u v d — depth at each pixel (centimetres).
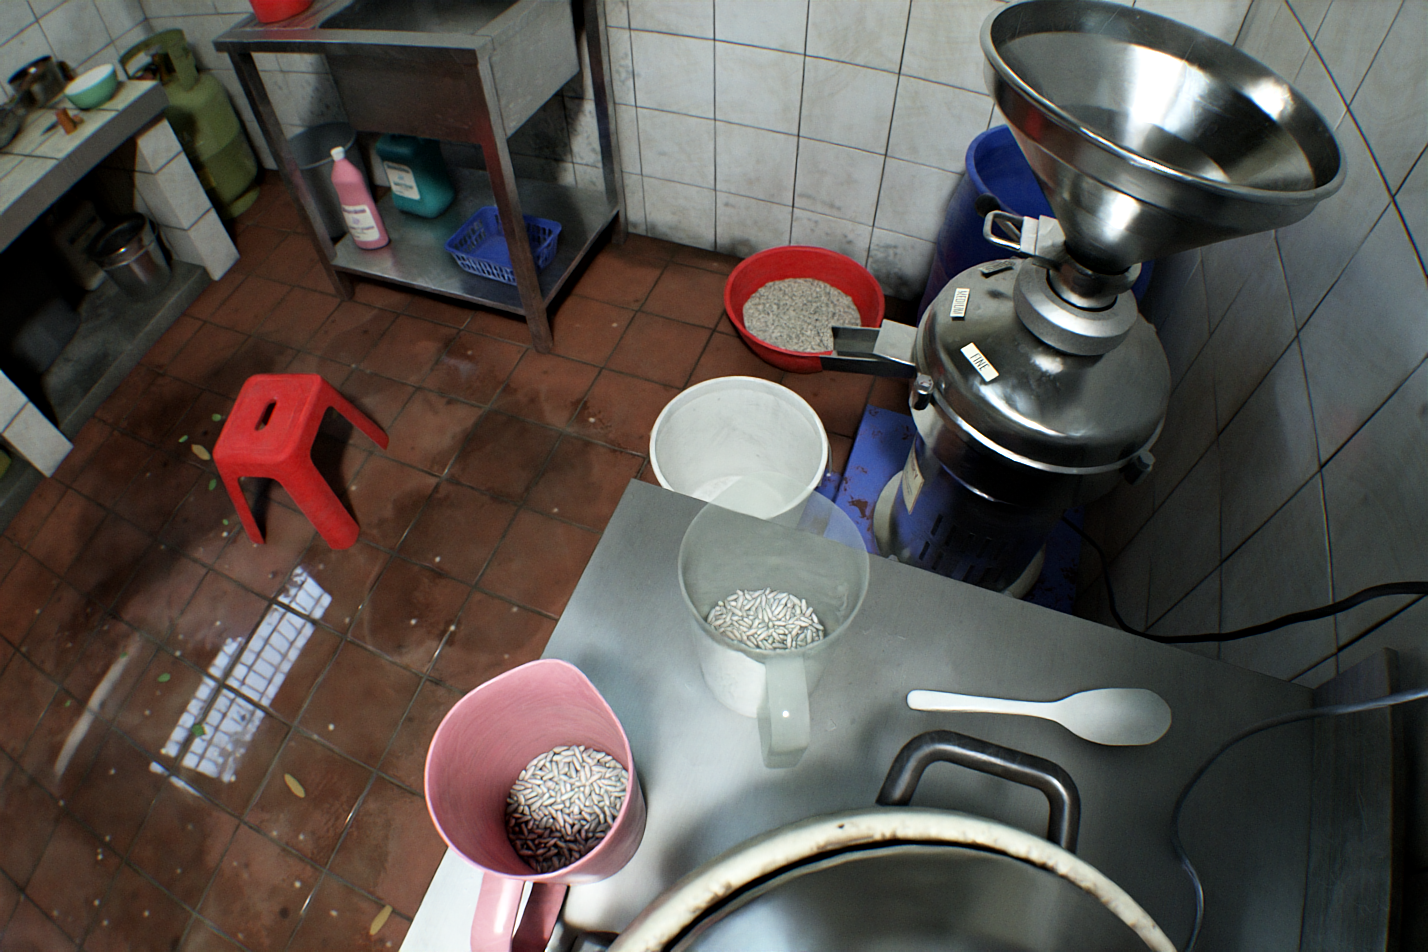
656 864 45.4
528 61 131.3
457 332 181.5
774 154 166.0
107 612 137.9
